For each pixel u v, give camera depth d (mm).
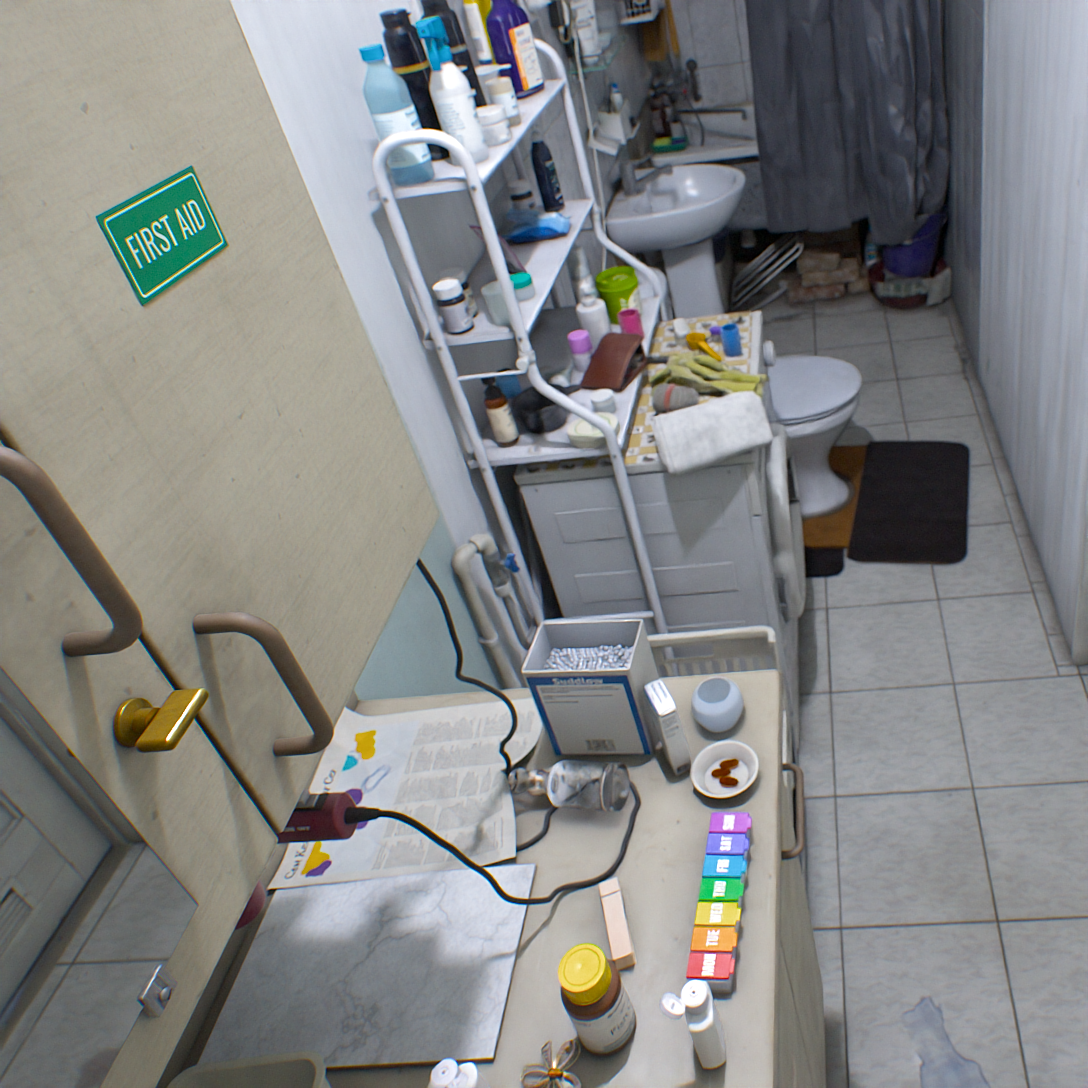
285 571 564
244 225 557
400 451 722
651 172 3100
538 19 2494
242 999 968
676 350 2114
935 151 3714
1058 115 2061
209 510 503
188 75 520
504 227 2042
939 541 2756
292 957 999
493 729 1230
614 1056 880
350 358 662
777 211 3892
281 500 567
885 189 3718
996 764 2122
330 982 970
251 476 541
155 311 478
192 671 479
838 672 2411
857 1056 1670
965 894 1885
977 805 2046
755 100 3653
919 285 3901
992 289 3065
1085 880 1874
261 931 1029
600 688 1097
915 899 1891
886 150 3622
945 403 3382
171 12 511
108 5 465
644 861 1042
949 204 3907
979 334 3389
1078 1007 1685
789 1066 1106
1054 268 2206
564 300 2488
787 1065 1089
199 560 492
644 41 3851
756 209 4039
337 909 1038
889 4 3372
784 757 1739
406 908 1027
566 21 2577
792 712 2135
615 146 2939
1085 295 1957
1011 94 2534
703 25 4192
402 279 1592
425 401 1635
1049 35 2084
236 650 514
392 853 1095
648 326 2120
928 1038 1678
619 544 1873
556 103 2589
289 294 596
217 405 518
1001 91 2665
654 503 1813
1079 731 2163
